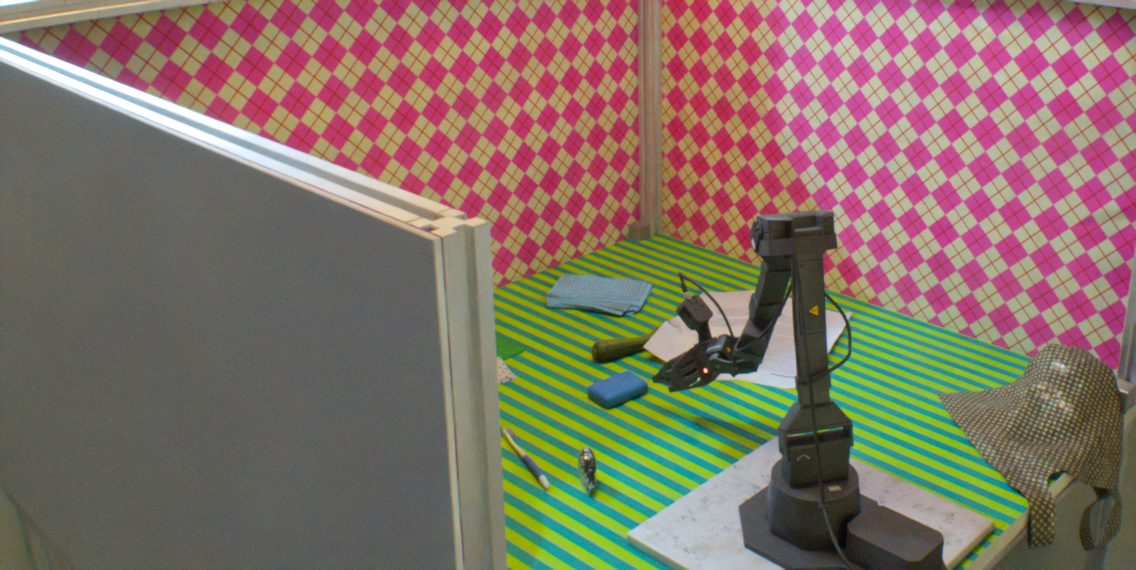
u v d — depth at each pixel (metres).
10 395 1.519
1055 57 1.973
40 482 1.527
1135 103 1.900
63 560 1.576
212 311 0.985
